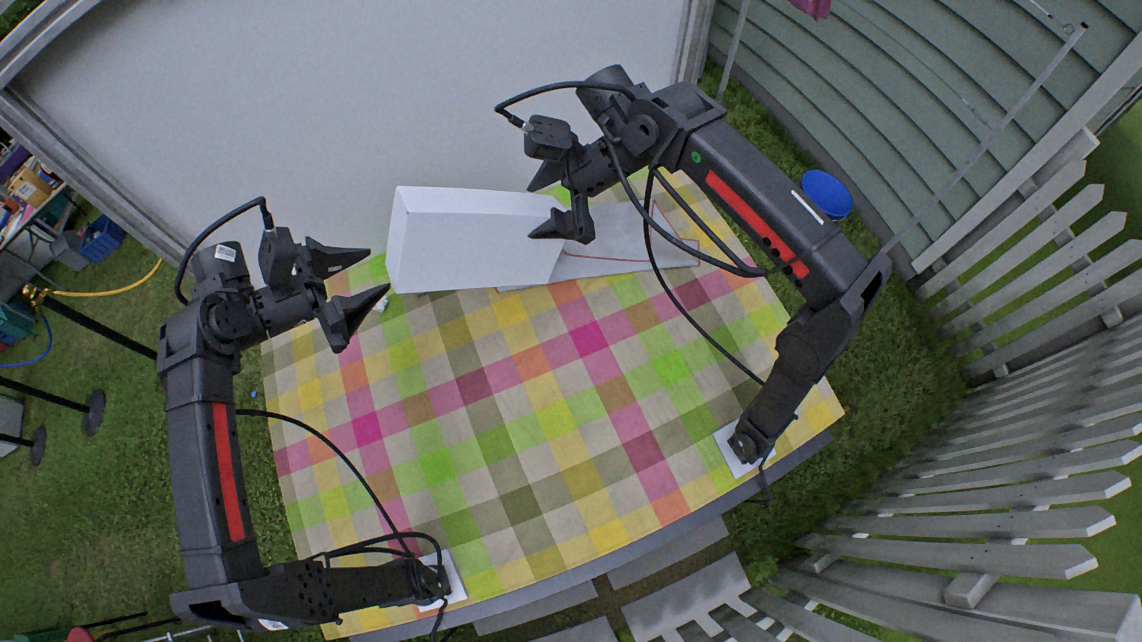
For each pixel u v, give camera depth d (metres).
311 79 0.443
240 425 1.402
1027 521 0.413
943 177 1.187
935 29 0.912
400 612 0.544
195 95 0.357
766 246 0.321
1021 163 0.825
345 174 0.618
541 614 1.141
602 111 0.395
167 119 0.354
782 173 0.307
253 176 0.517
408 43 0.472
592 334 0.748
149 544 1.124
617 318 0.760
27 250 1.610
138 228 0.421
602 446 0.665
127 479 1.258
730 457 0.640
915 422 1.301
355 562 0.577
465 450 0.665
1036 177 0.812
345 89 0.486
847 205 1.556
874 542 0.794
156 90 0.314
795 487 1.271
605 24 0.568
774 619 0.829
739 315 0.757
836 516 1.141
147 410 1.402
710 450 0.655
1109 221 0.571
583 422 0.683
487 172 0.775
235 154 0.467
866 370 1.459
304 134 0.511
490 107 0.640
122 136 0.324
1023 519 0.427
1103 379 0.513
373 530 0.604
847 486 1.239
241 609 0.175
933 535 0.642
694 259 0.798
